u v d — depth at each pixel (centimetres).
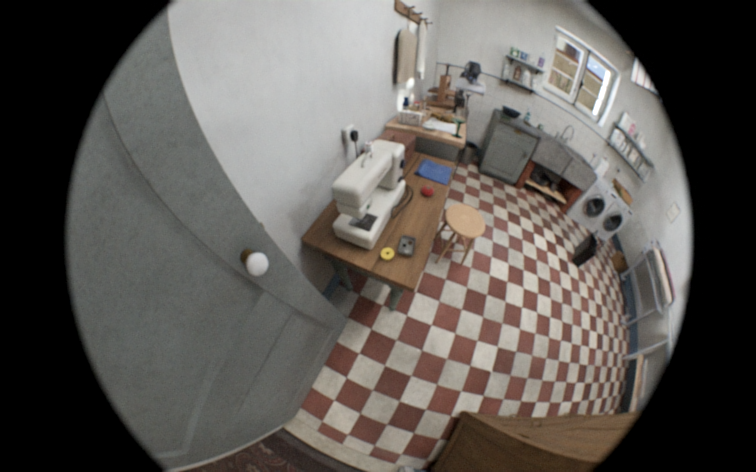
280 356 51.1
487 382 90.7
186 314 18.1
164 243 13.7
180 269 16.8
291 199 63.9
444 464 47.0
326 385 95.7
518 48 92.6
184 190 14.9
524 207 190.0
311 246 73.3
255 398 39.1
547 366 85.9
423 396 90.7
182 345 16.5
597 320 93.3
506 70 125.7
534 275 136.4
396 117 119.3
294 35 28.1
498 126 161.9
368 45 57.1
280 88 37.3
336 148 77.3
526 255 149.8
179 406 11.1
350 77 61.0
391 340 115.0
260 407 42.0
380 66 75.0
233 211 24.5
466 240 161.8
